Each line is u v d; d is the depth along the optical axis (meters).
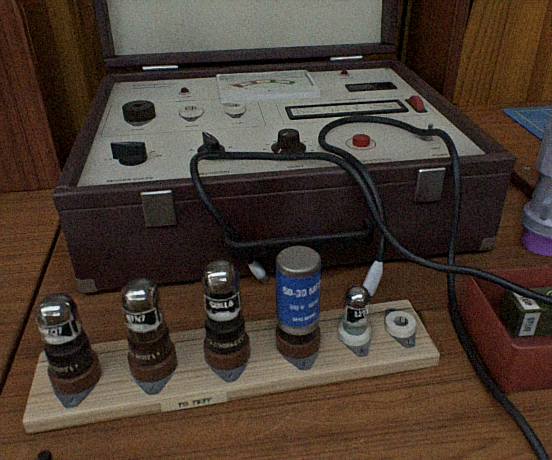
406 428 0.395
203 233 0.503
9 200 0.747
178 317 0.498
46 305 0.370
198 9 0.778
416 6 0.855
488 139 0.550
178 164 0.532
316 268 0.391
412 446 0.382
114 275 0.512
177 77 0.764
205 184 0.476
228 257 0.522
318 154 0.508
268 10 0.794
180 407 0.407
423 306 0.509
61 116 0.790
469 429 0.393
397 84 0.740
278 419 0.402
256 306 0.511
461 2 0.722
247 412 0.408
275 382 0.415
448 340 0.471
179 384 0.411
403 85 0.736
